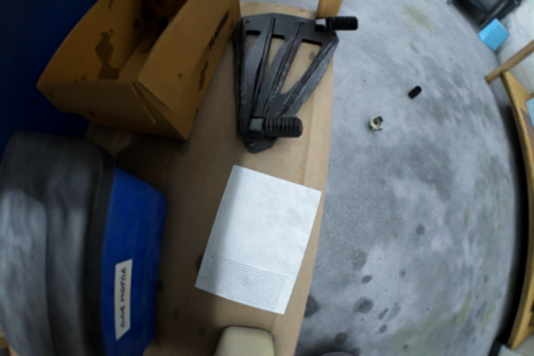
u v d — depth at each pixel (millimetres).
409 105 637
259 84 397
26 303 99
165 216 341
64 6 208
